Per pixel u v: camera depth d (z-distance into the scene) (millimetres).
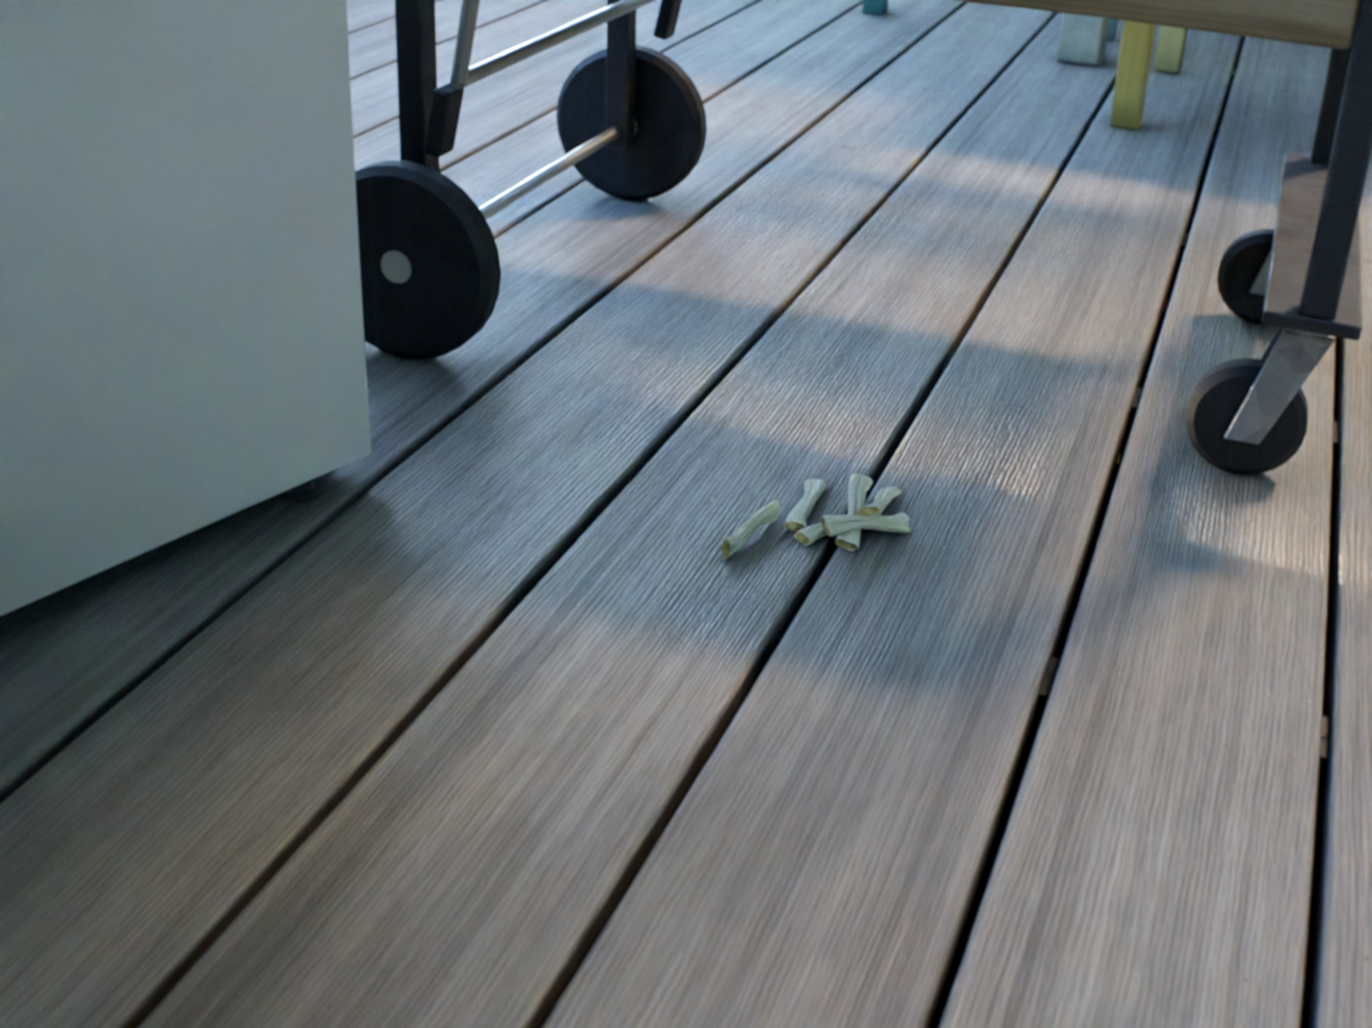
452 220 1120
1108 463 1073
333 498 999
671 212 1518
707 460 1059
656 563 940
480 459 1052
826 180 1625
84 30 760
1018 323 1292
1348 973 651
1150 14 914
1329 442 1112
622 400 1139
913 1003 636
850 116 1855
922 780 765
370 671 833
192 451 903
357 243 949
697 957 656
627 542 961
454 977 642
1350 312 968
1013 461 1071
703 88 1953
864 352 1229
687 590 914
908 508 1008
